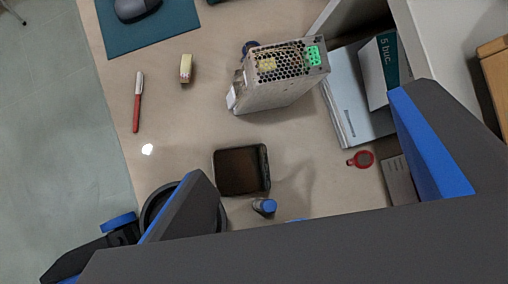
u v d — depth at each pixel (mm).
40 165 1404
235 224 482
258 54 336
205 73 473
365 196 425
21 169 1435
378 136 393
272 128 453
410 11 235
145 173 515
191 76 479
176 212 92
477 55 211
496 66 202
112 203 1322
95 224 1352
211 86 472
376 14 369
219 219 371
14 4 1371
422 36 234
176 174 501
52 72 1346
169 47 484
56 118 1360
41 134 1388
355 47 390
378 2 337
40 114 1381
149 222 410
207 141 482
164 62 489
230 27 455
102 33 510
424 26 232
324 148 435
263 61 336
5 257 1509
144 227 379
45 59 1350
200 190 105
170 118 495
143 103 505
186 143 492
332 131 429
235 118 467
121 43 502
